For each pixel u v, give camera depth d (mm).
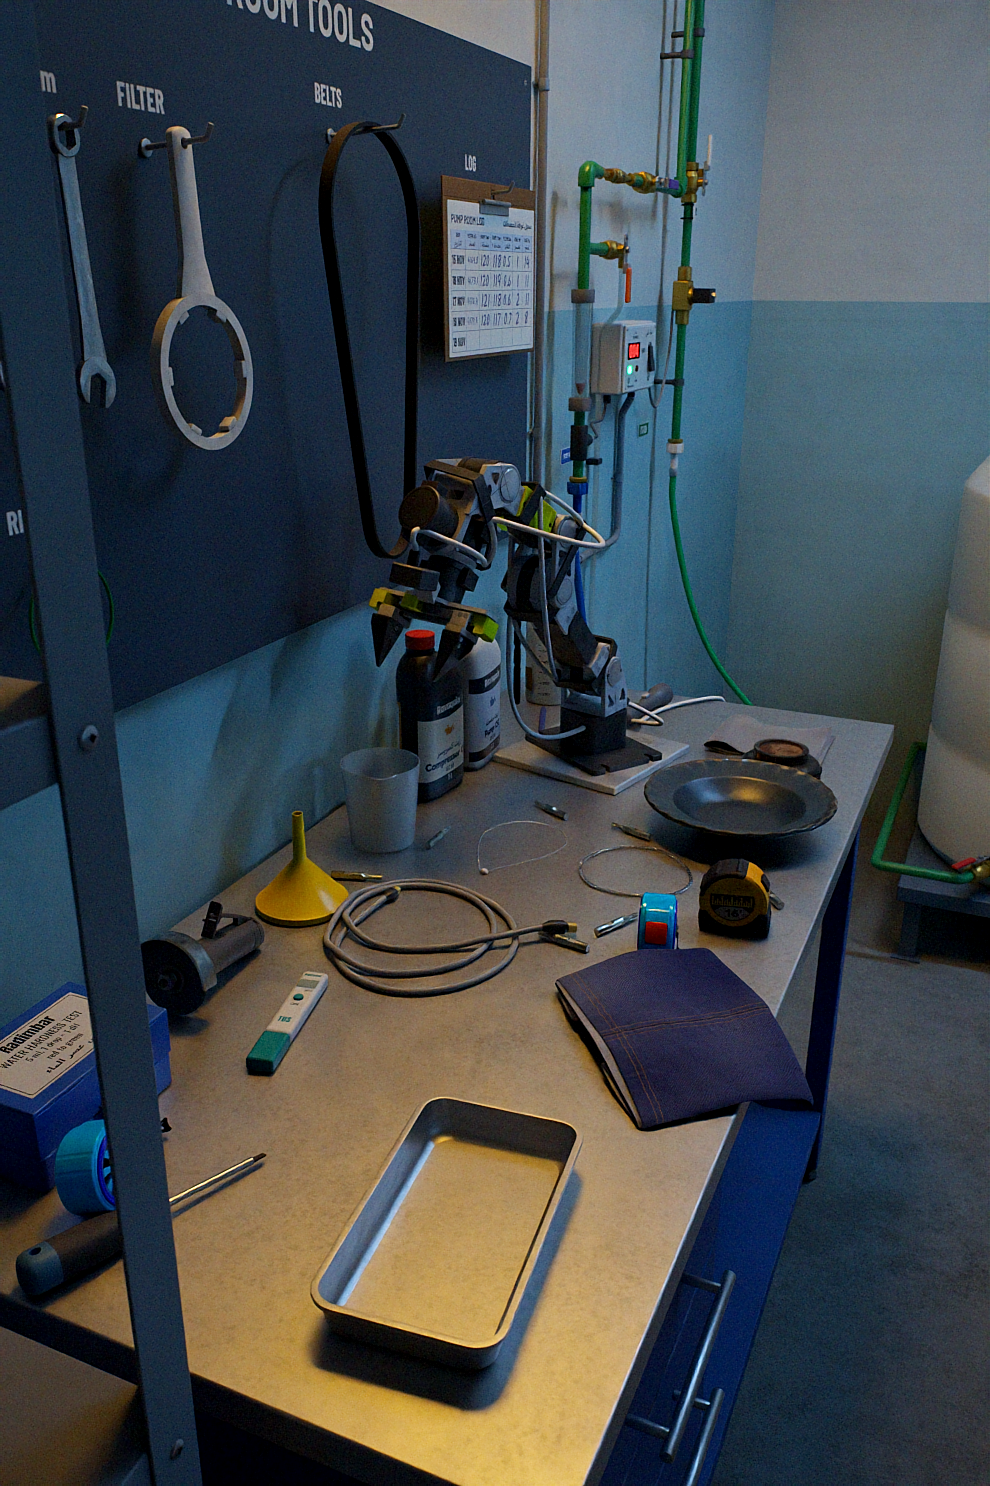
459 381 1779
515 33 1820
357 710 1688
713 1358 1685
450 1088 1080
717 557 3502
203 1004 1204
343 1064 1113
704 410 3130
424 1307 844
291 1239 909
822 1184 2243
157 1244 628
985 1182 2249
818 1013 2124
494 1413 770
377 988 1223
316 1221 927
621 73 2241
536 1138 994
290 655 1510
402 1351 807
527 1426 762
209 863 1418
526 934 1336
